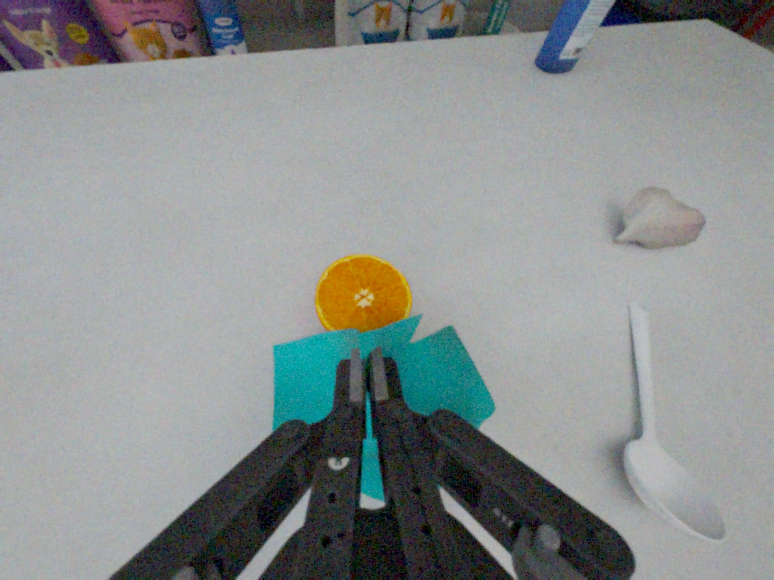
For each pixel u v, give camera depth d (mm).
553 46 467
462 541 70
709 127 477
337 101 372
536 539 72
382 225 279
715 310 282
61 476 159
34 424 169
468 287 257
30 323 196
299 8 925
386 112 375
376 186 305
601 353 242
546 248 293
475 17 1199
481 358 226
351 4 738
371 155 329
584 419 213
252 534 81
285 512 92
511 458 88
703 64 622
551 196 335
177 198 263
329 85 388
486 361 225
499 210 312
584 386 226
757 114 529
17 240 223
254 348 207
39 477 158
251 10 923
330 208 281
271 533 88
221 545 72
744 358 259
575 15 428
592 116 443
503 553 168
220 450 175
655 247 303
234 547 76
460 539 70
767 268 323
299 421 100
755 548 187
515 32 1176
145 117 310
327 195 289
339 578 58
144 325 205
